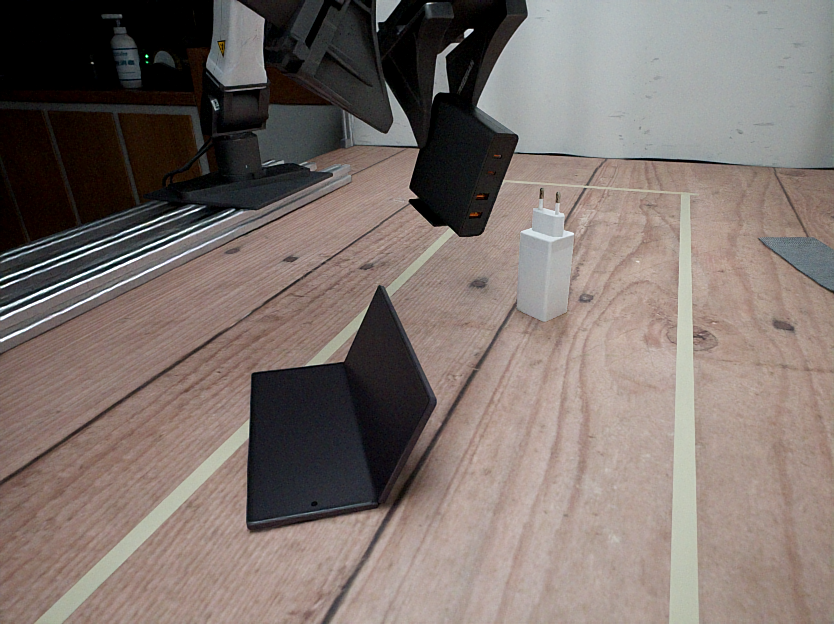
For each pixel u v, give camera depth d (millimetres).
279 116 1577
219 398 428
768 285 578
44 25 4371
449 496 333
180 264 667
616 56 1043
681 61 1022
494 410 405
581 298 563
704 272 611
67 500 338
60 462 369
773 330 496
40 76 1970
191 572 291
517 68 1124
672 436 375
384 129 447
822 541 297
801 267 610
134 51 1713
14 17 4167
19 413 418
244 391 435
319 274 635
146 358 483
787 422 384
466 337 500
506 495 332
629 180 962
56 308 540
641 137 1095
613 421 390
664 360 458
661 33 1014
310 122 1550
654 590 275
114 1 4879
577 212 812
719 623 259
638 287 582
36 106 1833
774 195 860
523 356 469
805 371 438
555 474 347
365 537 308
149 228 703
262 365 468
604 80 1066
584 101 1099
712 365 449
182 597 278
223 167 829
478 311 544
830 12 903
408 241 723
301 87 1506
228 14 690
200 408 417
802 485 333
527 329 510
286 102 1541
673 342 482
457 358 469
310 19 368
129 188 1825
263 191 819
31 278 577
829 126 973
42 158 1912
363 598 275
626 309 539
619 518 315
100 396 434
